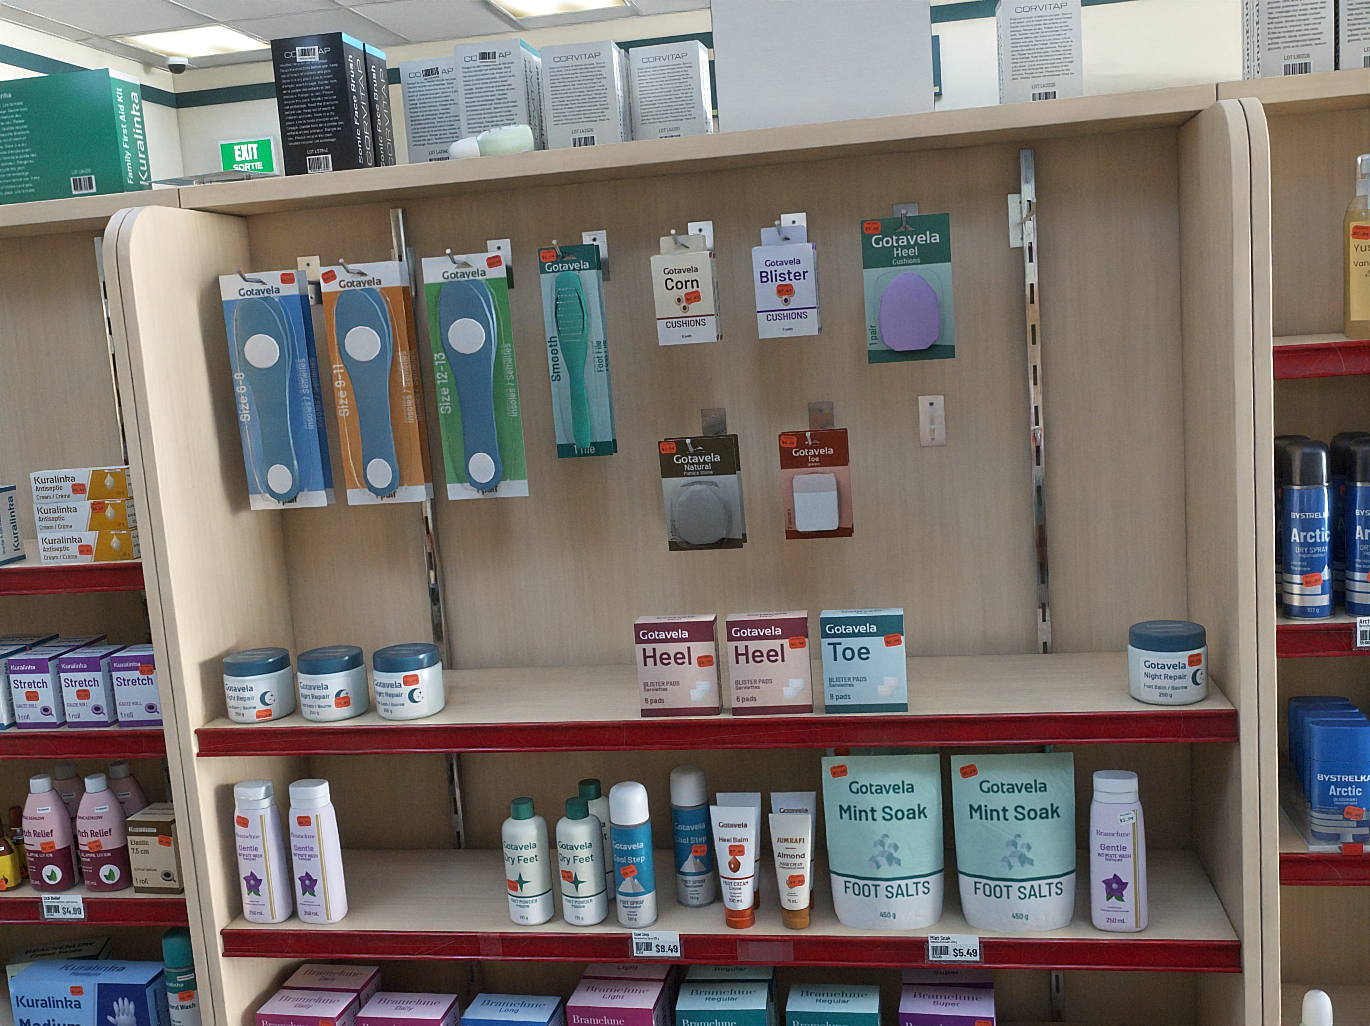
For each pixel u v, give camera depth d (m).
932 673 1.672
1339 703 1.516
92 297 1.910
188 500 1.676
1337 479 1.469
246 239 1.849
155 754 1.675
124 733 1.680
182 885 1.727
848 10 1.588
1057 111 1.519
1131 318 1.666
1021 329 1.691
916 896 1.558
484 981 1.961
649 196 1.749
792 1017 1.599
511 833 1.630
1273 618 1.410
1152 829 1.756
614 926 1.629
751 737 1.541
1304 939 1.742
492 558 1.861
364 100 1.833
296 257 1.847
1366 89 1.460
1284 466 1.430
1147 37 6.427
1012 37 1.675
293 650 1.927
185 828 1.679
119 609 1.976
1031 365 1.679
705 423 1.778
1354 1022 1.632
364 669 1.680
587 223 1.769
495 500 1.848
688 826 1.650
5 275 1.928
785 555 1.788
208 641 1.706
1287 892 1.737
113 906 1.726
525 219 1.782
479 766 1.911
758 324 1.592
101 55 6.692
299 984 1.801
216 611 1.728
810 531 1.636
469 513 1.858
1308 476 1.409
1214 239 1.445
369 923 1.689
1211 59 6.391
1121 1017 1.800
